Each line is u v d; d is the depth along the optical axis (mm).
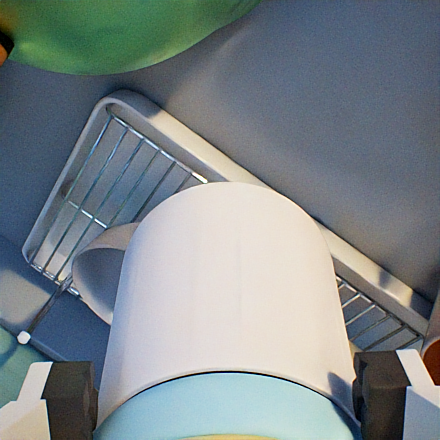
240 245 218
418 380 169
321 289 220
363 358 178
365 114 447
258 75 459
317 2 410
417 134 441
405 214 487
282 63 446
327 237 513
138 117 493
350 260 510
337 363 198
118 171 570
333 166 484
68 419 169
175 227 232
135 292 219
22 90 559
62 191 583
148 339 196
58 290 632
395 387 167
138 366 190
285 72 450
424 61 408
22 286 692
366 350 547
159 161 544
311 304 209
